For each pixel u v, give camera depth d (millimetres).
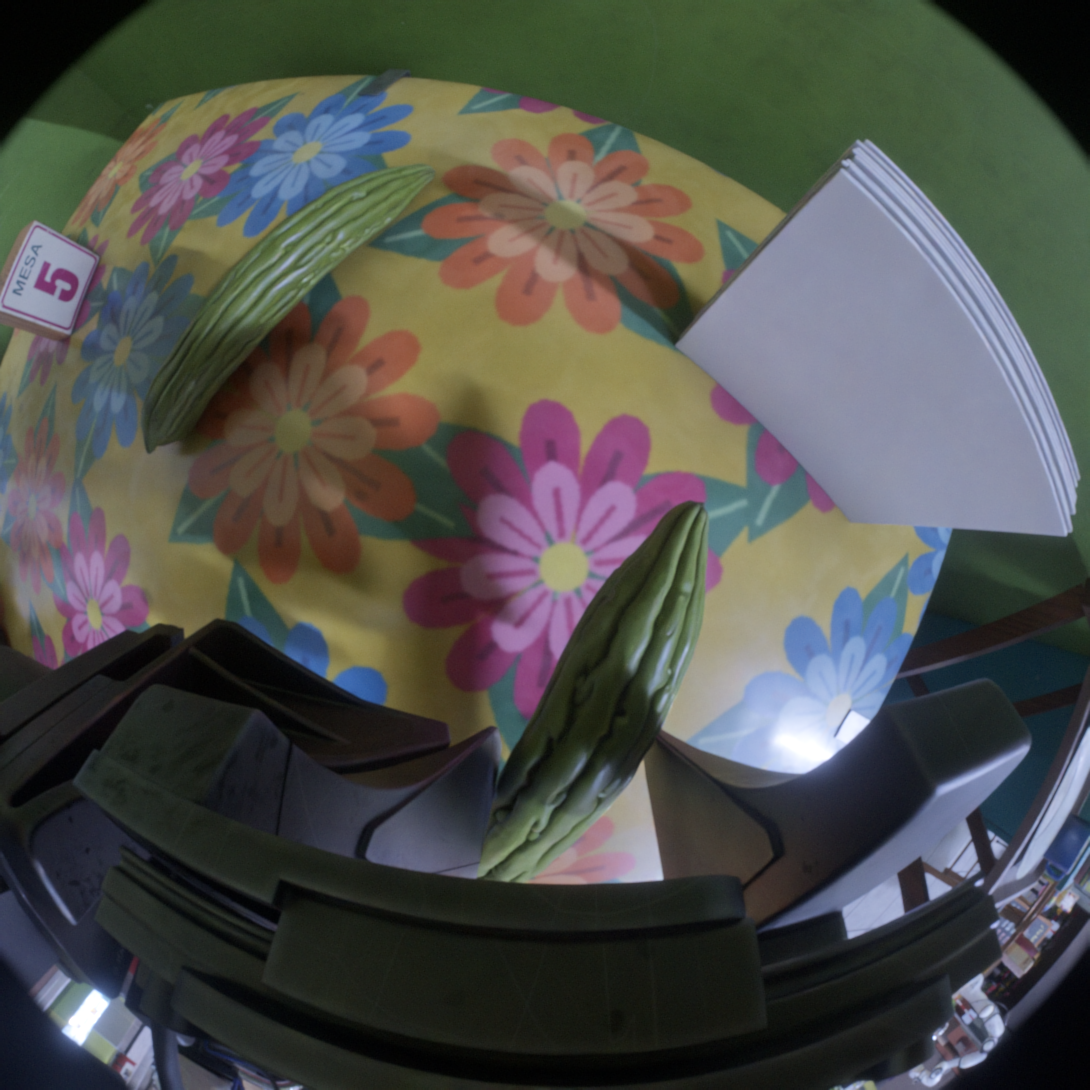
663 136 223
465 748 101
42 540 162
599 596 112
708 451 174
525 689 179
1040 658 468
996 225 100
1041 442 54
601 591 111
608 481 173
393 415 168
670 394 171
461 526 173
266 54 154
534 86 209
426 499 172
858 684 186
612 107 211
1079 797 180
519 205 161
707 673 182
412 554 173
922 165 110
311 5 99
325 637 175
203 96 132
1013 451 64
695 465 174
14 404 149
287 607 173
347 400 167
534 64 182
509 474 172
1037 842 165
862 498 154
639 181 161
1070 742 147
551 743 110
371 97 148
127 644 75
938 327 62
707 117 184
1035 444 55
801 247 77
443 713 179
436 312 165
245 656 107
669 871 89
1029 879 179
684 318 168
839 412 123
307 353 164
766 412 162
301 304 162
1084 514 200
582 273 165
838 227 63
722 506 176
